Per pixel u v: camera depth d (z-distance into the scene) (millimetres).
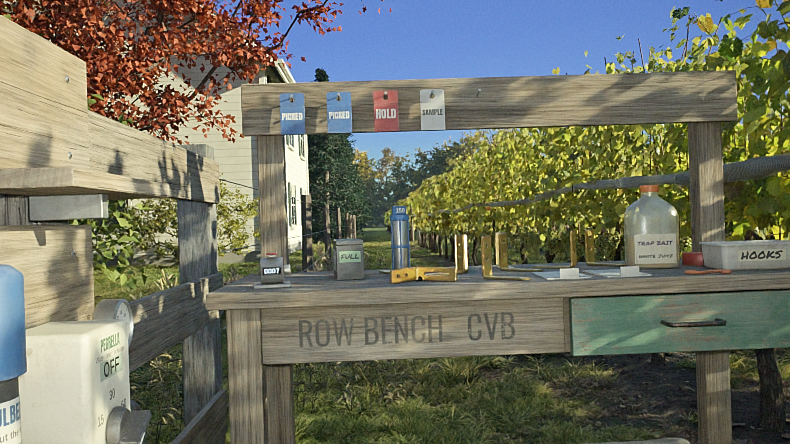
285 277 1809
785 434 2845
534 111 1917
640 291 1452
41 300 869
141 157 1551
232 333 1447
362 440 3094
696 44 3644
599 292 1449
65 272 939
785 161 2384
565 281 1448
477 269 1858
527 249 7375
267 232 1917
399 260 1697
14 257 807
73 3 11128
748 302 1465
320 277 1768
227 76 14126
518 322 1475
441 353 1470
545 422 3280
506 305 1474
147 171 1589
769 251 1536
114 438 715
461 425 3267
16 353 567
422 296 1439
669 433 3073
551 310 1477
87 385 682
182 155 1889
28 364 678
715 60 3249
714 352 1953
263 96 1895
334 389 3978
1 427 557
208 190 2174
